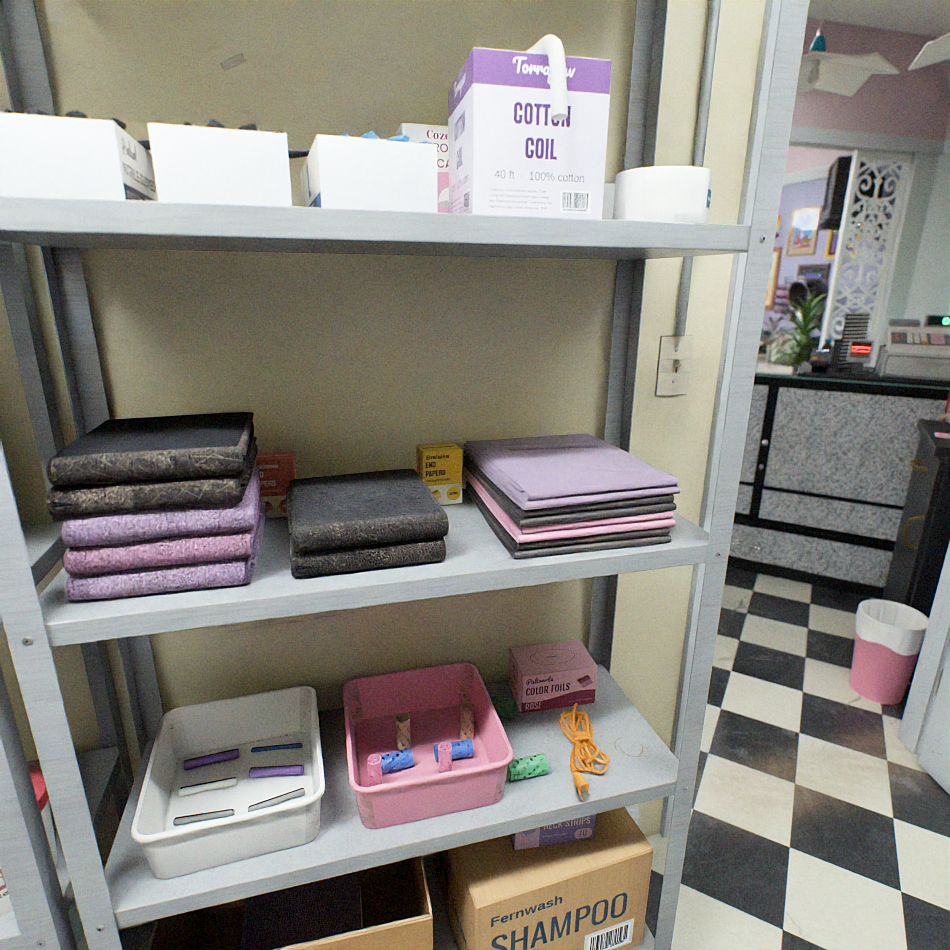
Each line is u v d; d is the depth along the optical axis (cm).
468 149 70.1
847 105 491.9
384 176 64.1
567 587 126.1
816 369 263.9
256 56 84.9
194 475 68.7
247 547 72.1
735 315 116.0
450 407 107.7
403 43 89.3
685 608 136.5
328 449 104.0
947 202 535.5
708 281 114.1
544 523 80.7
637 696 140.5
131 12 79.9
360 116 90.6
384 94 90.6
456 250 80.2
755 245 74.9
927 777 175.2
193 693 110.5
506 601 123.0
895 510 261.2
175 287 90.6
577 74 67.9
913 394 247.2
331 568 75.9
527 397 111.1
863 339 278.4
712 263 113.3
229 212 59.0
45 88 78.1
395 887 126.7
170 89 83.4
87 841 74.1
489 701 105.4
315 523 75.3
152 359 92.6
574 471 88.3
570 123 69.3
